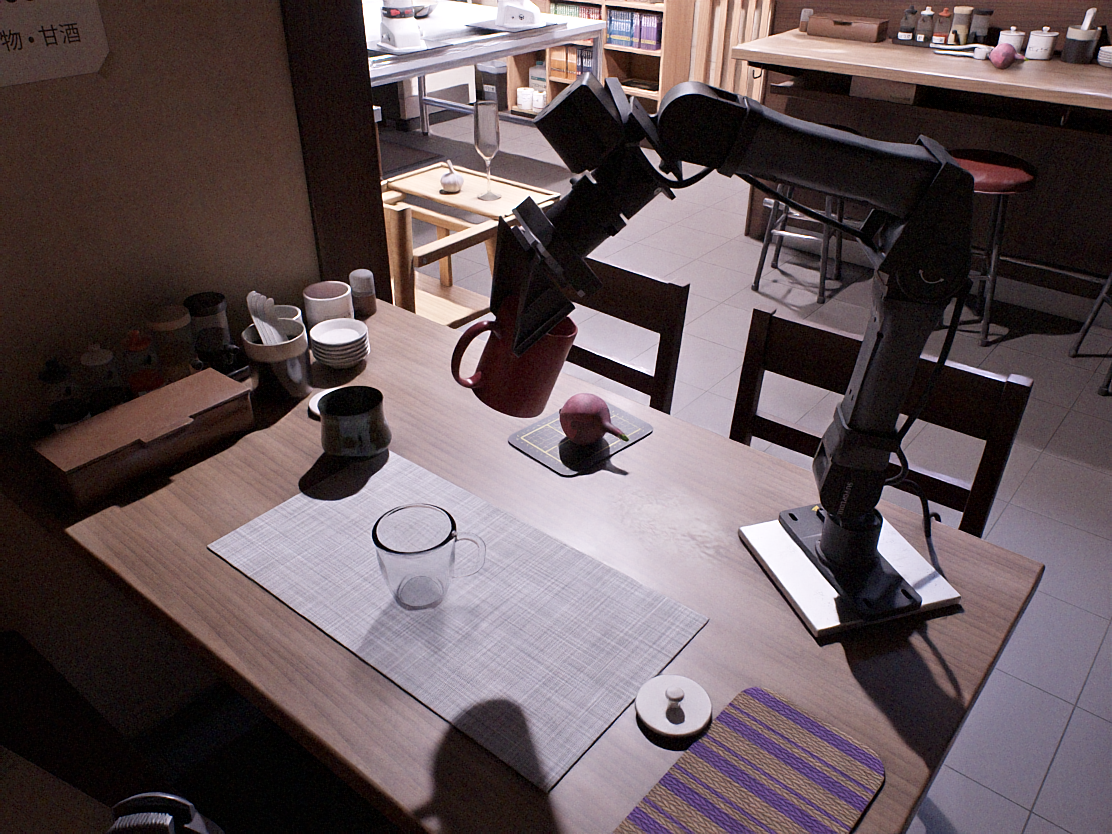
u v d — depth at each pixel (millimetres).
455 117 5706
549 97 5426
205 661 970
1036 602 2044
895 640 964
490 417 1340
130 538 1103
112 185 1290
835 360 1426
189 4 1290
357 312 1627
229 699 1798
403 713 880
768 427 1541
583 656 940
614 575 1045
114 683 1582
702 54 4900
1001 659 1900
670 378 1629
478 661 934
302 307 1624
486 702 889
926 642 962
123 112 1269
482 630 971
